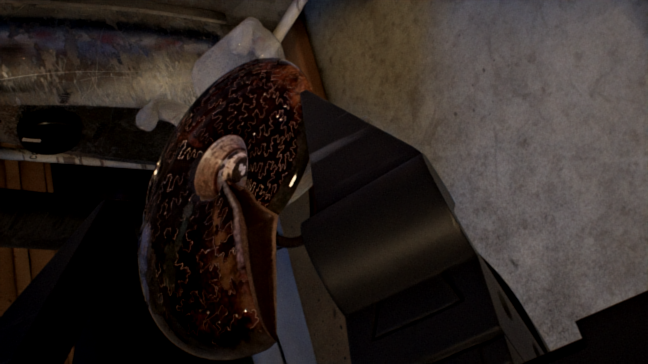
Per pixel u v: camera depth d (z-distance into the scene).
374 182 0.119
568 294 0.514
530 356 0.113
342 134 0.154
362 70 0.692
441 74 0.616
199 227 0.186
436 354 0.104
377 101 0.674
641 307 0.096
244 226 0.176
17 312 0.169
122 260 0.192
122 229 0.197
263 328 0.169
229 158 0.198
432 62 0.624
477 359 0.101
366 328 0.113
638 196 0.480
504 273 0.556
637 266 0.478
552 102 0.533
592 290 0.500
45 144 0.486
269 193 0.183
